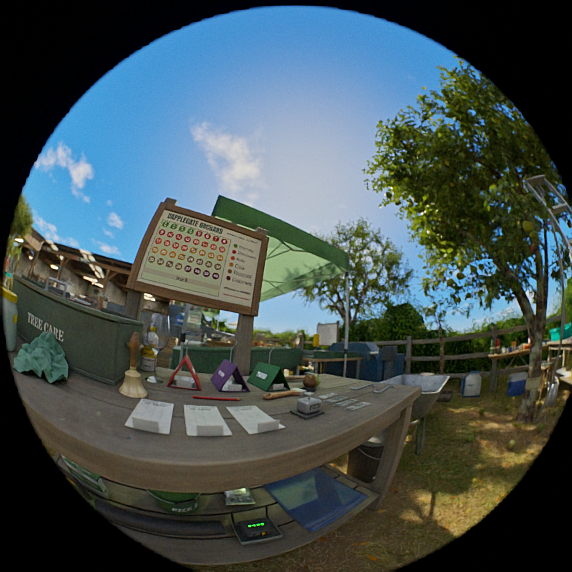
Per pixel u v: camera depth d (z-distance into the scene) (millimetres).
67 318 191
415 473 615
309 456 240
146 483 103
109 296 5850
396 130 1007
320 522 293
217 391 506
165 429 197
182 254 758
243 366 860
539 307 479
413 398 539
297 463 224
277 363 2000
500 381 1586
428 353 3432
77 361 193
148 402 267
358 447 785
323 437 278
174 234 741
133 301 597
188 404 342
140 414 204
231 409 377
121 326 325
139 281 612
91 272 6055
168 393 368
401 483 562
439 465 577
